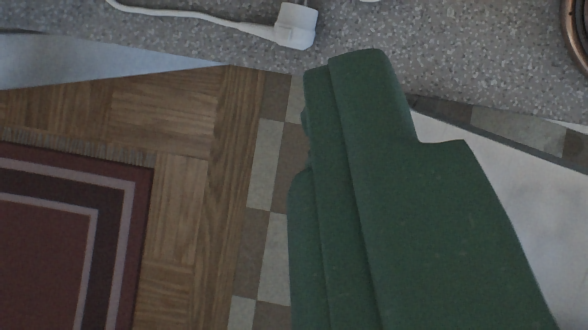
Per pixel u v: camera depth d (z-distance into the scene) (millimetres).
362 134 51
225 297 1529
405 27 543
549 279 511
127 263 1546
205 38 562
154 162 1532
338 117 55
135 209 1537
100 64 778
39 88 1553
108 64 795
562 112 533
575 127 1291
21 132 1563
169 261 1540
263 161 1505
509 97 537
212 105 1511
